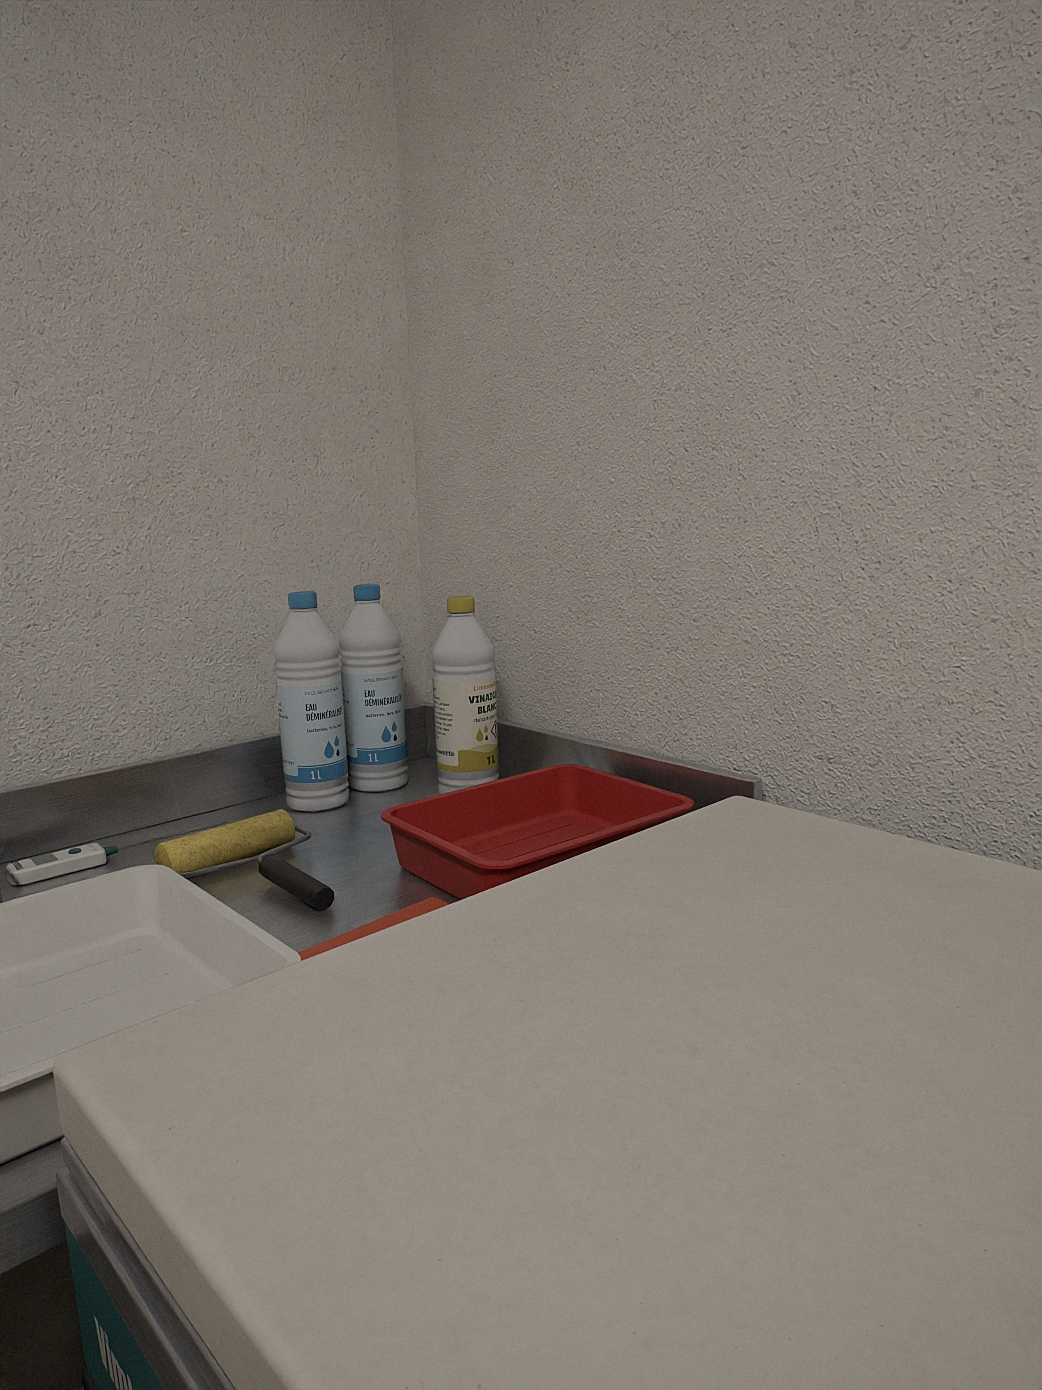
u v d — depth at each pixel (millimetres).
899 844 750
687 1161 405
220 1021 528
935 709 866
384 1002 542
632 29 994
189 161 1125
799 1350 315
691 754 1087
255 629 1257
